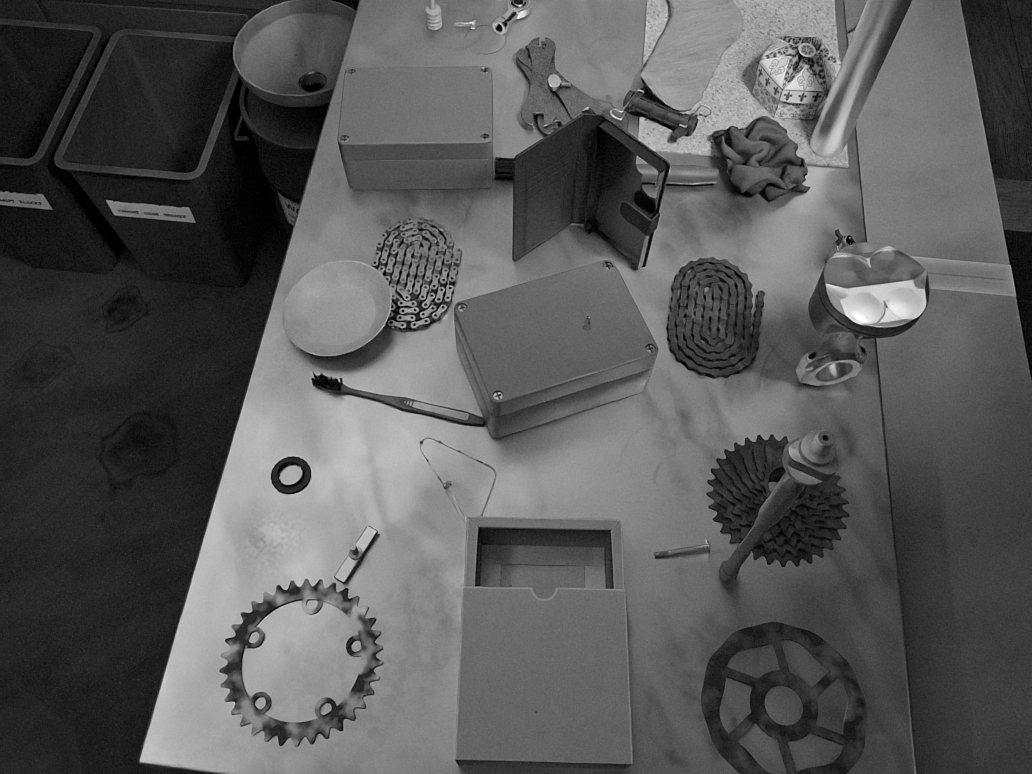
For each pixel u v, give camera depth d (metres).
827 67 1.042
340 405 0.904
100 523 1.750
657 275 0.978
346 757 0.746
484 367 0.831
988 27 2.407
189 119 2.026
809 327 0.945
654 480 0.863
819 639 0.787
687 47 1.131
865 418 0.893
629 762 0.695
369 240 1.004
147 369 1.916
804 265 0.984
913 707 0.875
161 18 1.832
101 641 1.641
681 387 0.912
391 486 0.862
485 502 0.853
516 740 0.704
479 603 0.755
